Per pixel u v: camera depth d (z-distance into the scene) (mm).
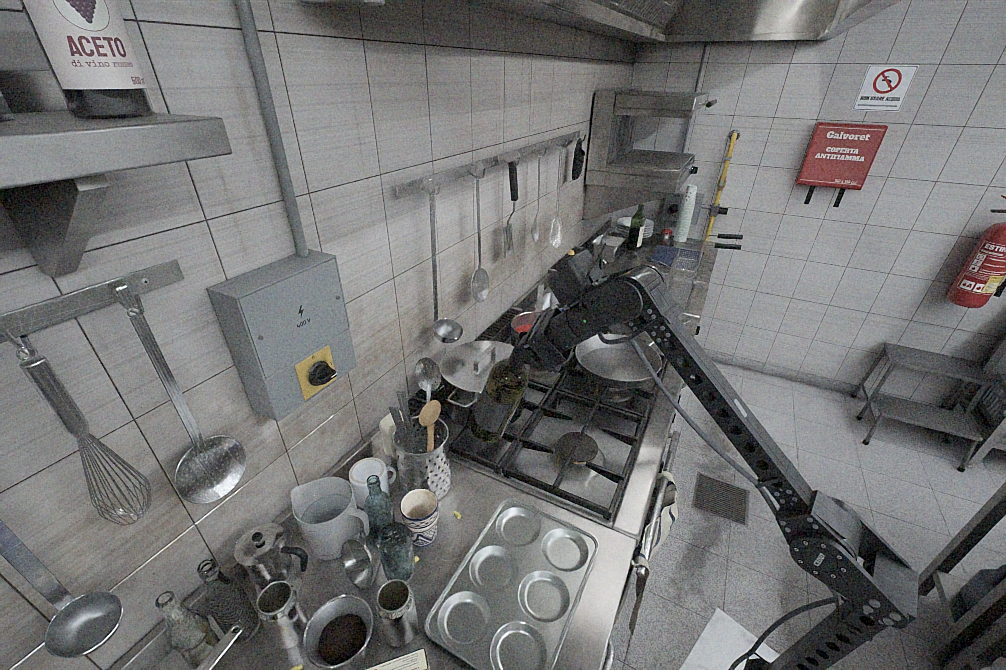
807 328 2810
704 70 2443
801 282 2706
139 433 669
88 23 383
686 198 2609
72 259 496
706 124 2556
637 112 2025
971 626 1425
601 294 585
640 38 2193
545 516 1018
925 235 2329
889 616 499
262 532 824
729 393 566
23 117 427
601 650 797
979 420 2378
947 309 2431
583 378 1580
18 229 494
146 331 585
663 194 2192
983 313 2366
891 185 2300
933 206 2261
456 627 827
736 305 2951
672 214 2802
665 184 2112
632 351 1571
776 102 2362
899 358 2461
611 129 2127
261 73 667
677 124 2624
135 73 424
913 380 2668
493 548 954
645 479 1134
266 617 735
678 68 2494
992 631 1337
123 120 409
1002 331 2364
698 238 2866
